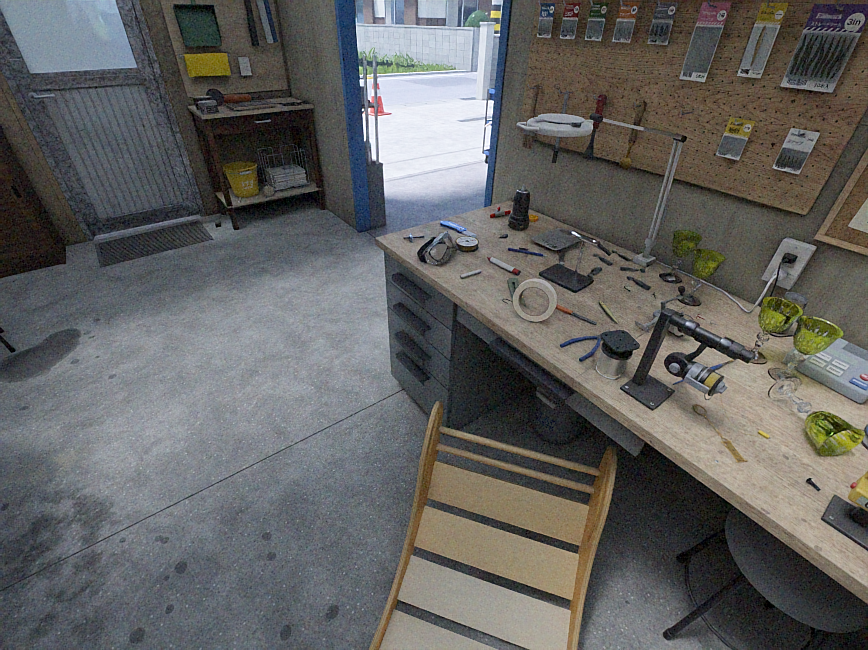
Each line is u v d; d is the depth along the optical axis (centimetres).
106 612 116.2
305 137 349.4
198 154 323.5
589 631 115.4
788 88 95.5
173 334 219.7
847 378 89.2
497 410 181.3
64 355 204.4
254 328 225.3
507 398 181.7
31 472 151.5
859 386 87.1
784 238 108.3
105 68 271.7
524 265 135.1
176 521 138.4
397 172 457.5
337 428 171.7
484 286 123.9
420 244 146.1
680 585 125.2
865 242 94.7
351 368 201.2
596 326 108.8
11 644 109.0
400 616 114.9
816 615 81.6
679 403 87.1
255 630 114.0
